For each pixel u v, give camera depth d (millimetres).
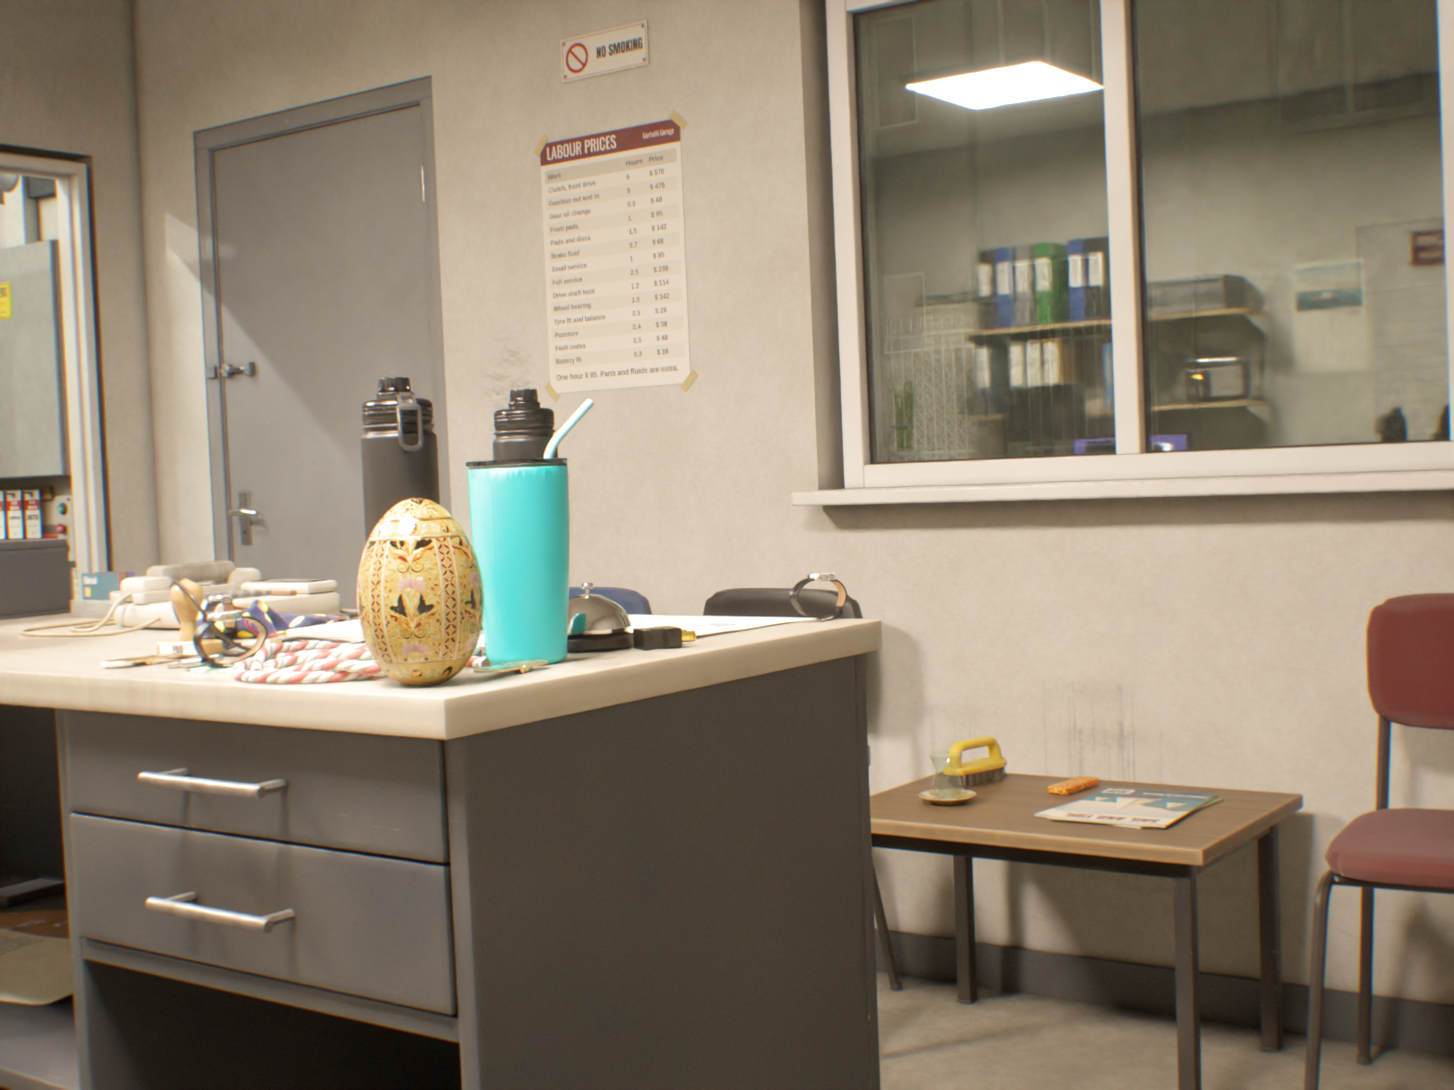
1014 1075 3064
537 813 1405
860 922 1804
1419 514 3043
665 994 1538
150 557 5086
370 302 4564
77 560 4990
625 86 4009
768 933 1668
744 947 1636
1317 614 3158
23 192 5339
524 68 4184
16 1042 1849
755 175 3815
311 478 4737
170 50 4958
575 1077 1439
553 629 1510
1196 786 3244
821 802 1745
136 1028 1698
